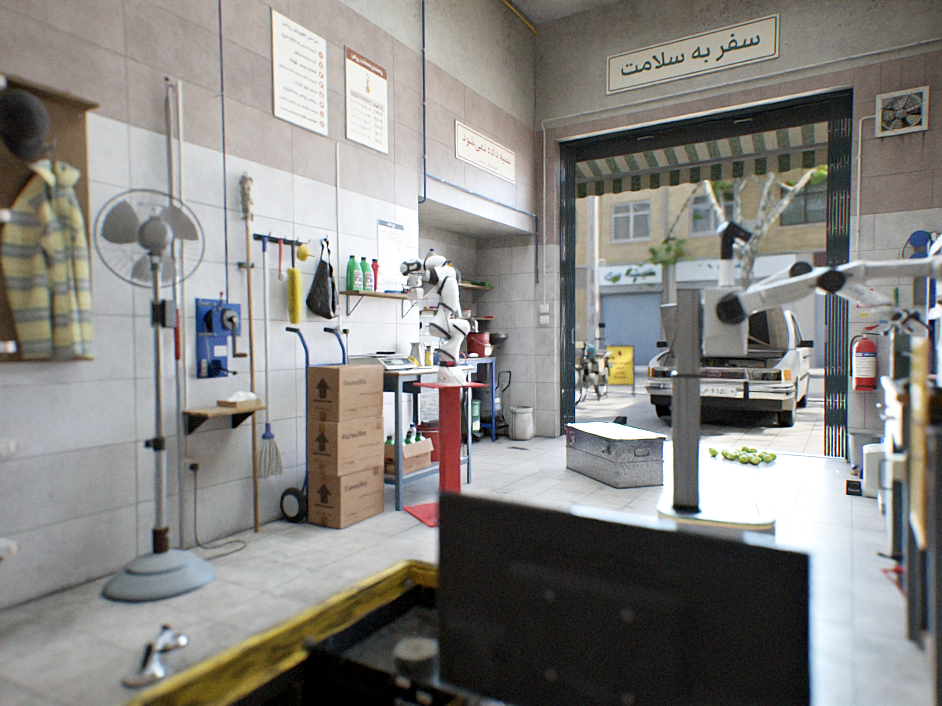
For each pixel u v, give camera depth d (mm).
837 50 5306
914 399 2064
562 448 6035
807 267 3074
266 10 3612
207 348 3262
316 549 3180
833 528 3509
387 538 3344
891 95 5117
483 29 5723
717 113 5894
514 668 1688
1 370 2509
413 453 4014
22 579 2582
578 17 6425
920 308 5061
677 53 5938
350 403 3552
